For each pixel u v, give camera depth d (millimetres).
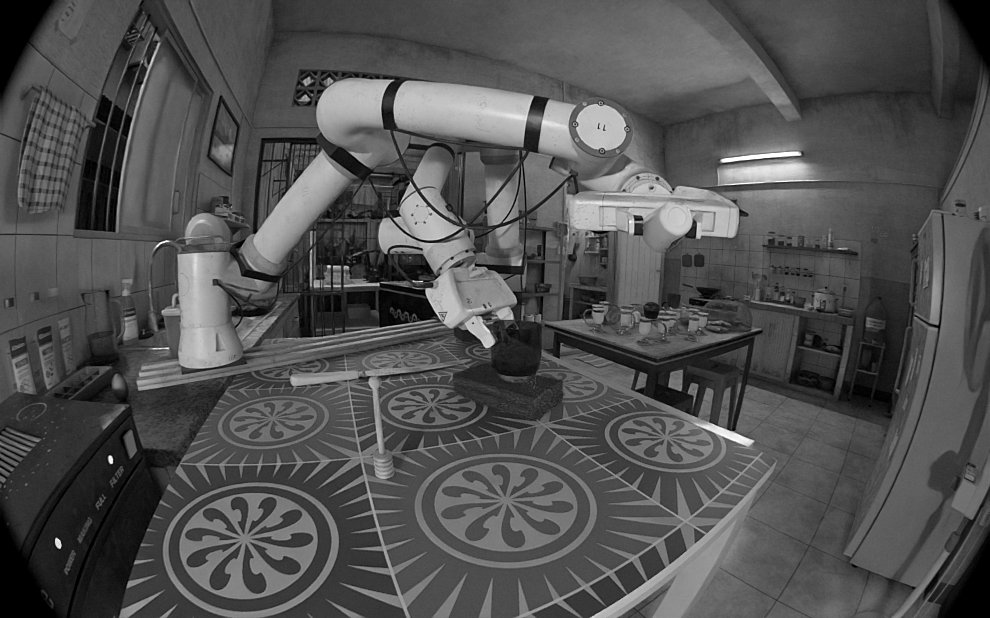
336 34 2277
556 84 3440
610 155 363
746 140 3228
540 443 397
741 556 886
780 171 2896
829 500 990
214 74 1122
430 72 2783
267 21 1646
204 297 460
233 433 328
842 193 2218
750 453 328
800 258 2815
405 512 259
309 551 189
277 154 3443
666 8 1826
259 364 562
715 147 3665
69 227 329
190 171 1228
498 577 194
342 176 561
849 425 1632
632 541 224
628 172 463
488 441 399
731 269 3685
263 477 264
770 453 1591
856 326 2199
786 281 3002
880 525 473
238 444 308
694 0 1409
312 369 604
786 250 2972
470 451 374
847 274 2284
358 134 467
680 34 2131
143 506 201
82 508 83
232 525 186
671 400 1534
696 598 329
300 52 2166
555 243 3708
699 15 1553
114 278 602
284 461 301
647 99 3614
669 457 349
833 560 623
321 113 414
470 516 263
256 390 468
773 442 1709
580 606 164
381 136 517
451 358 745
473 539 234
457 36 2598
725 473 298
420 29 2436
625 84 3332
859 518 635
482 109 377
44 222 212
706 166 3848
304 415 416
